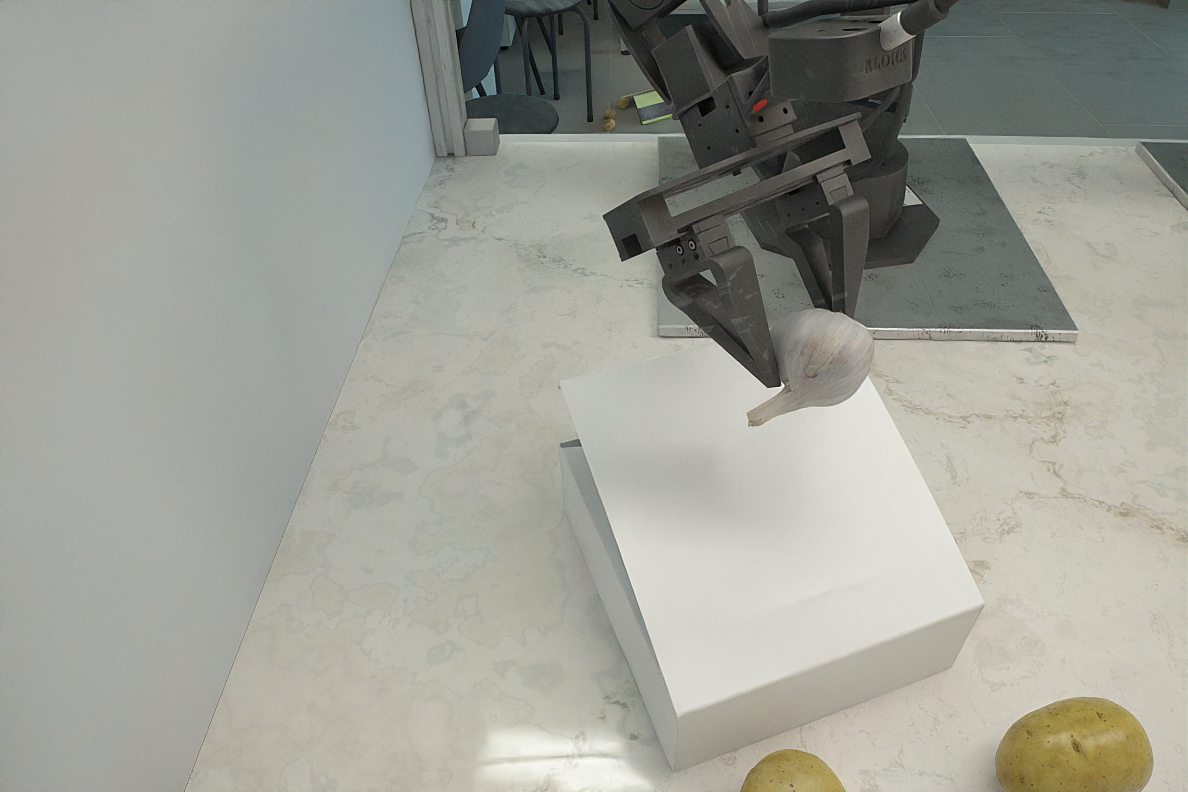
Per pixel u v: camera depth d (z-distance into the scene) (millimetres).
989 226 909
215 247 536
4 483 356
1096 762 439
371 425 732
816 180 428
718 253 395
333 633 582
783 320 429
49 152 380
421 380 773
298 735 528
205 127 519
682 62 410
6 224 354
